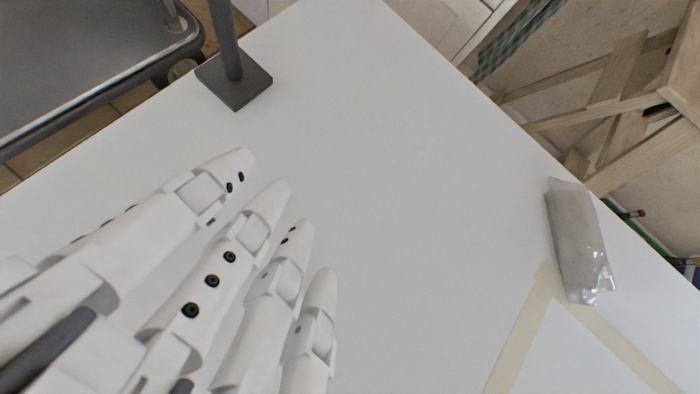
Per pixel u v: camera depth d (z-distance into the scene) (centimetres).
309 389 7.2
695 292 38.2
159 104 27.9
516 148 37.4
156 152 26.7
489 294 31.0
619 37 83.3
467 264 31.3
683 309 36.9
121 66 69.9
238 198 27.4
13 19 66.8
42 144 87.2
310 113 31.6
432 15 58.4
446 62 38.4
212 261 6.8
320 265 27.6
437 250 30.9
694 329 36.5
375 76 35.0
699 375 34.8
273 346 6.9
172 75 92.7
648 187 107.9
